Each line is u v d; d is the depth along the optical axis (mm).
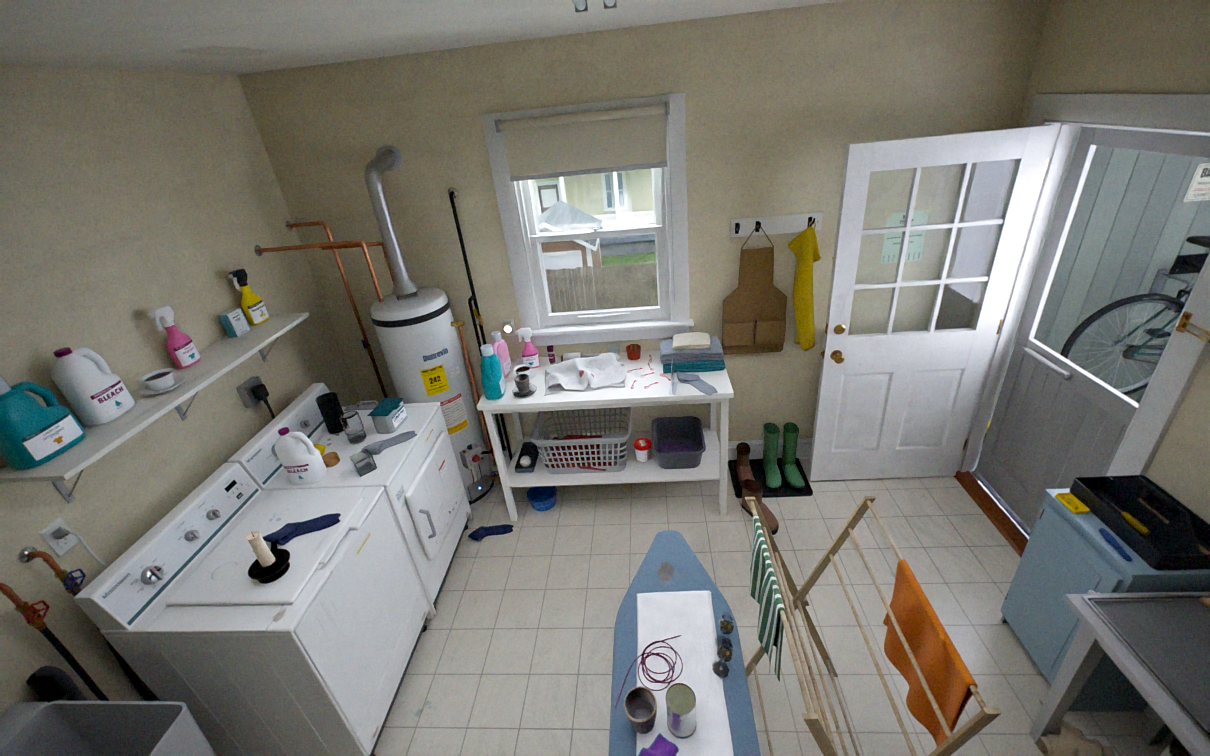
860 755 1965
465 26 1888
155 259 2117
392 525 2303
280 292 2822
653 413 3433
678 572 1742
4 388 1507
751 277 2907
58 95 1798
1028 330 2718
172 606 1770
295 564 1859
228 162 2519
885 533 1607
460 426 3096
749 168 2675
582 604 2670
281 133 2727
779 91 2501
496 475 3348
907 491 3154
